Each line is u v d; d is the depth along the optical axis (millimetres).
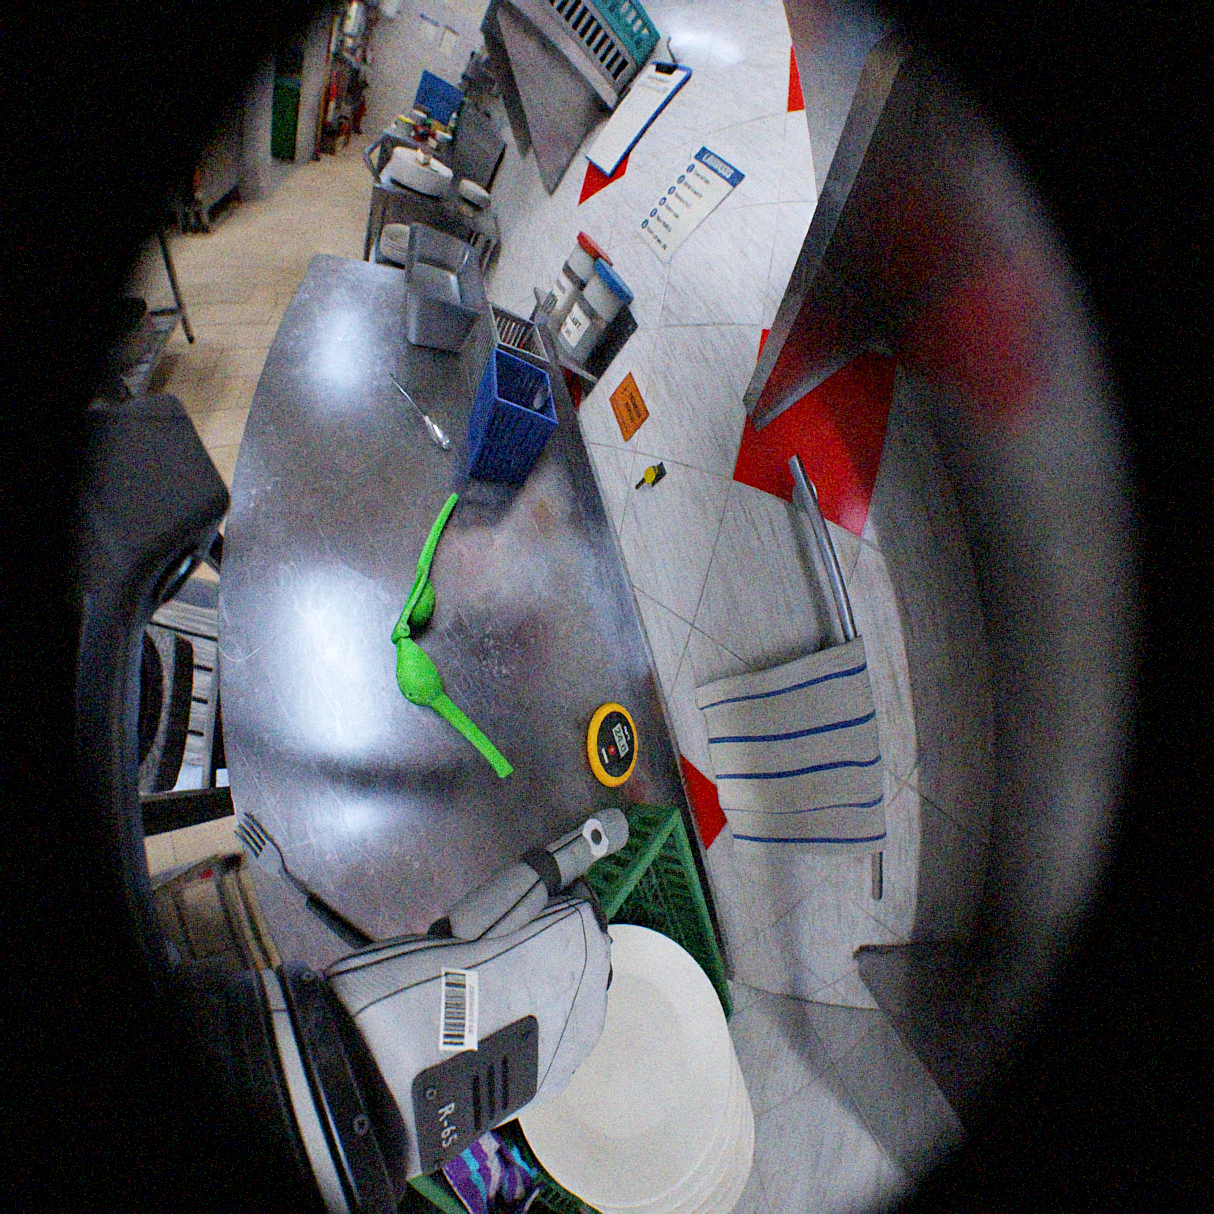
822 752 244
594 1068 141
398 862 189
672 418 407
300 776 144
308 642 181
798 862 318
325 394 222
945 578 164
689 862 355
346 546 231
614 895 258
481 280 388
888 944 181
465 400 411
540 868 89
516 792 310
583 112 319
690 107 204
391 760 220
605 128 327
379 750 213
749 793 306
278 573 163
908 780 200
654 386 420
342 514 232
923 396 141
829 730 232
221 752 218
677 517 429
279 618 159
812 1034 208
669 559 451
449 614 314
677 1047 157
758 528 338
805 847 252
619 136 313
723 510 372
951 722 159
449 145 690
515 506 436
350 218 833
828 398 238
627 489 496
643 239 367
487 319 346
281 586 165
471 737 273
